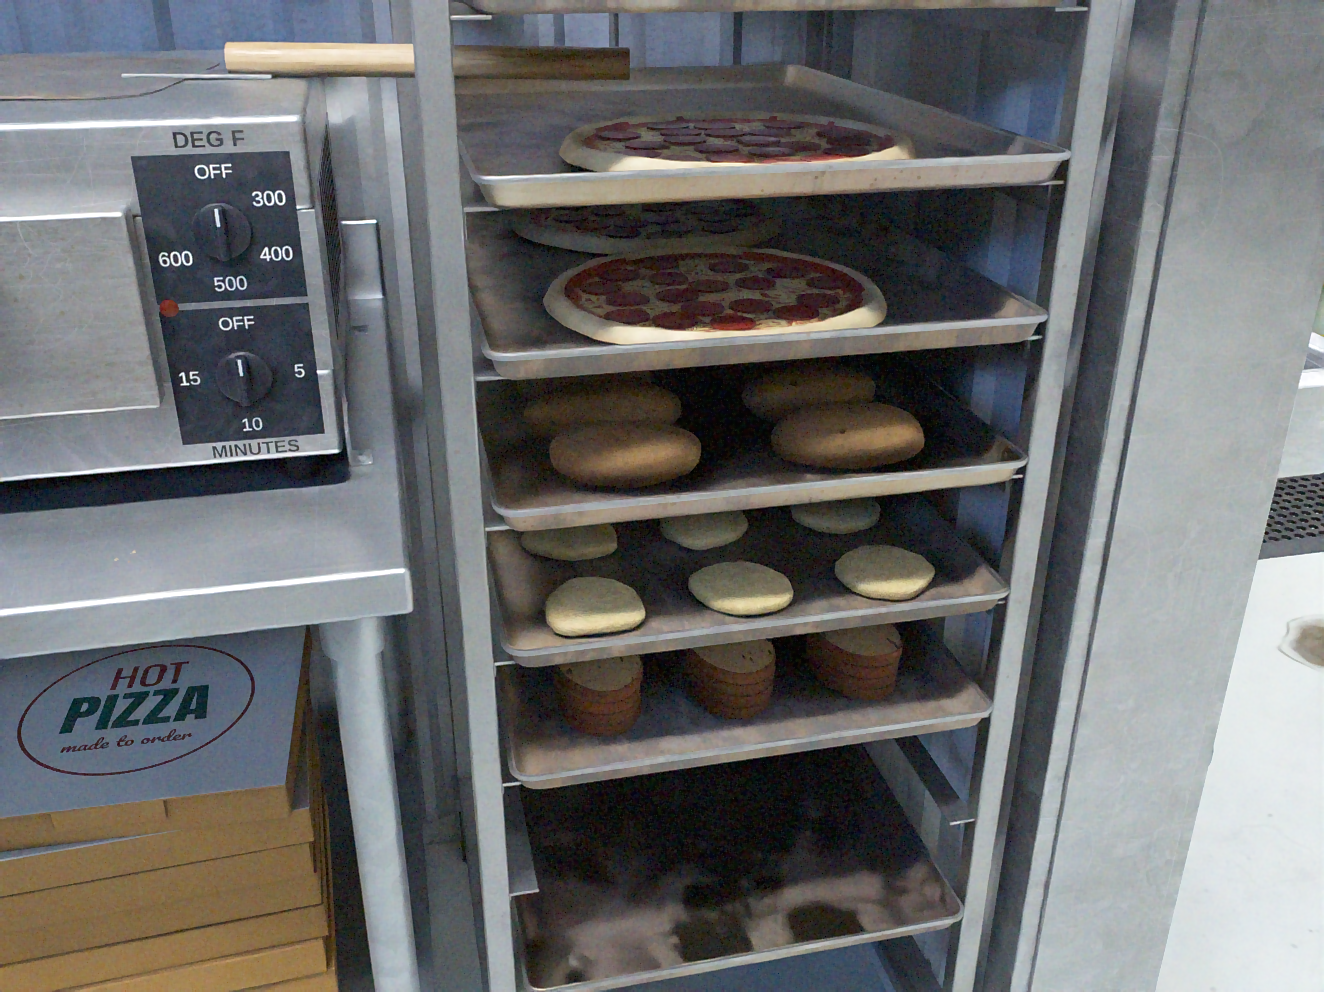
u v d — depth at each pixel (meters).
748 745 1.085
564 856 1.356
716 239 1.243
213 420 0.964
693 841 1.379
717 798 1.447
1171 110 0.919
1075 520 1.087
